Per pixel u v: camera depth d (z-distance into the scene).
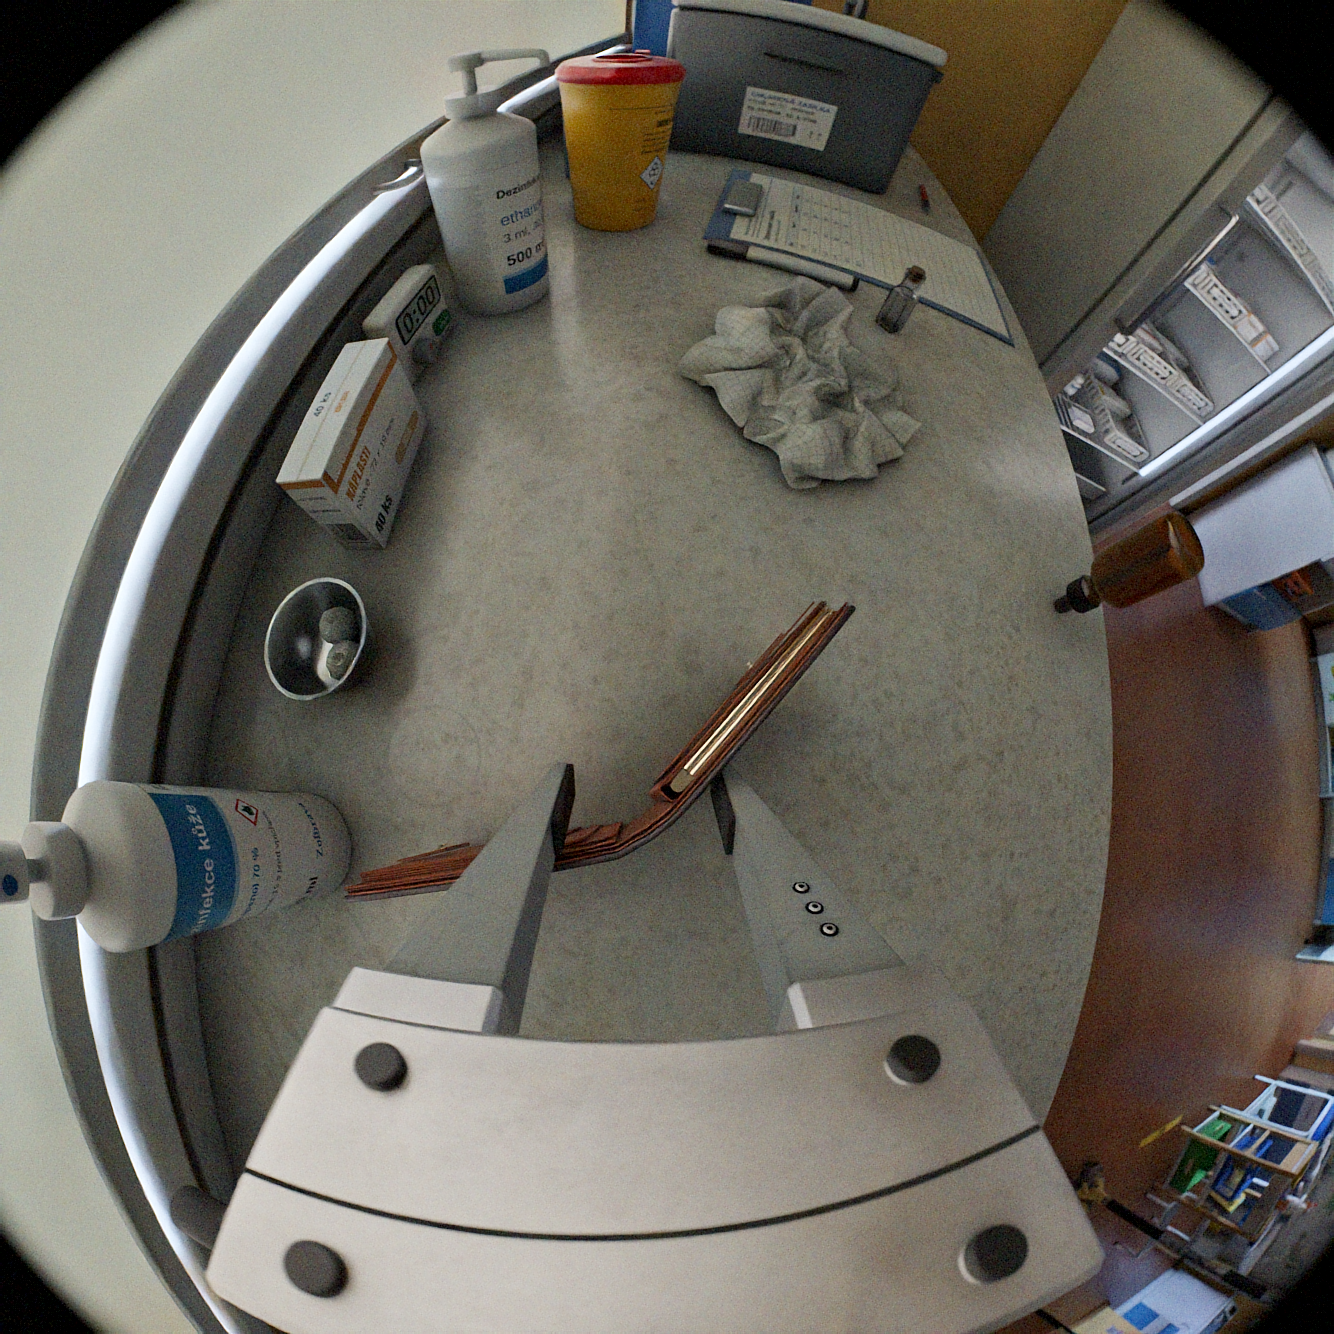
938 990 0.064
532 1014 0.213
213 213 0.091
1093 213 0.412
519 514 0.259
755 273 0.319
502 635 0.246
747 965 0.227
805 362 0.265
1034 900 0.245
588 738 0.241
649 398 0.281
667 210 0.334
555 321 0.290
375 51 0.086
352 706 0.232
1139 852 1.174
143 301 0.086
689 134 0.346
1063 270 0.555
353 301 0.245
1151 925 1.133
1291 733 1.413
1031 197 0.557
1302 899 1.251
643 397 0.281
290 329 0.176
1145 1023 1.064
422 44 0.109
